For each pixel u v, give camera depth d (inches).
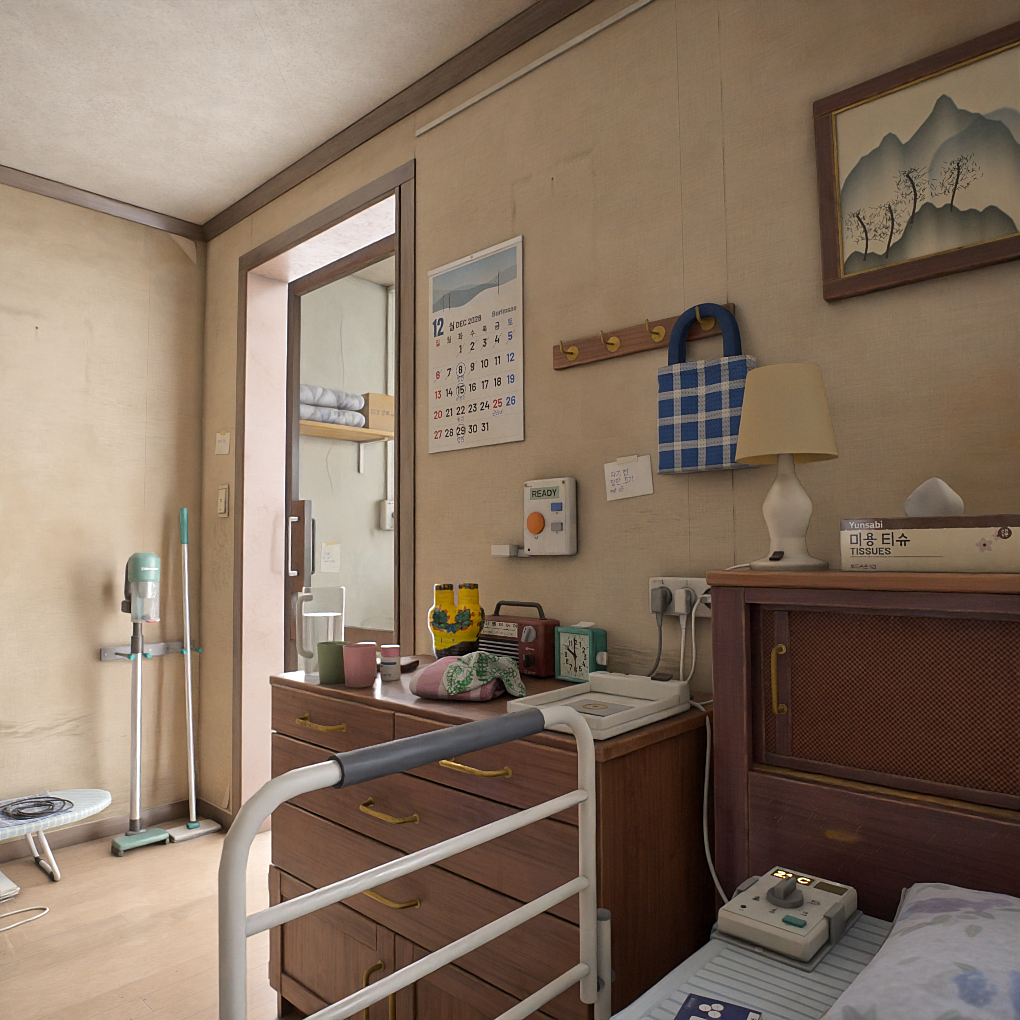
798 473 51.85
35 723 97.24
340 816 56.11
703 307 55.25
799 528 45.03
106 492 105.10
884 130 48.01
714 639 45.52
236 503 106.65
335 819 56.54
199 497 115.03
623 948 41.90
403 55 75.69
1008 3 43.75
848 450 49.58
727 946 34.21
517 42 71.51
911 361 47.07
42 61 75.20
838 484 49.95
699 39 58.25
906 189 47.02
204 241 116.92
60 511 100.64
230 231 111.89
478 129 75.32
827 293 50.00
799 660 43.67
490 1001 44.93
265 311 108.57
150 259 110.87
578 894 40.73
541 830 42.69
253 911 81.50
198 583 114.34
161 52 74.42
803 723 43.36
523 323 70.13
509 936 44.07
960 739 37.80
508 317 71.22
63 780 99.33
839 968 32.20
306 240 96.12
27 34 71.06
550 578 66.81
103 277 105.86
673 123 59.66
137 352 109.01
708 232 57.23
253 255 106.01
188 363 114.59
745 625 44.33
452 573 75.58
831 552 50.11
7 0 66.41
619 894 41.82
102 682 103.58
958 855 36.12
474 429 73.85
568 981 35.54
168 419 111.99
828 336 50.72
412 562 79.46
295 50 74.63
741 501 54.67
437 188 79.34
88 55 74.52
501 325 71.82
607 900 40.98
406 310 81.69
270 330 109.04
